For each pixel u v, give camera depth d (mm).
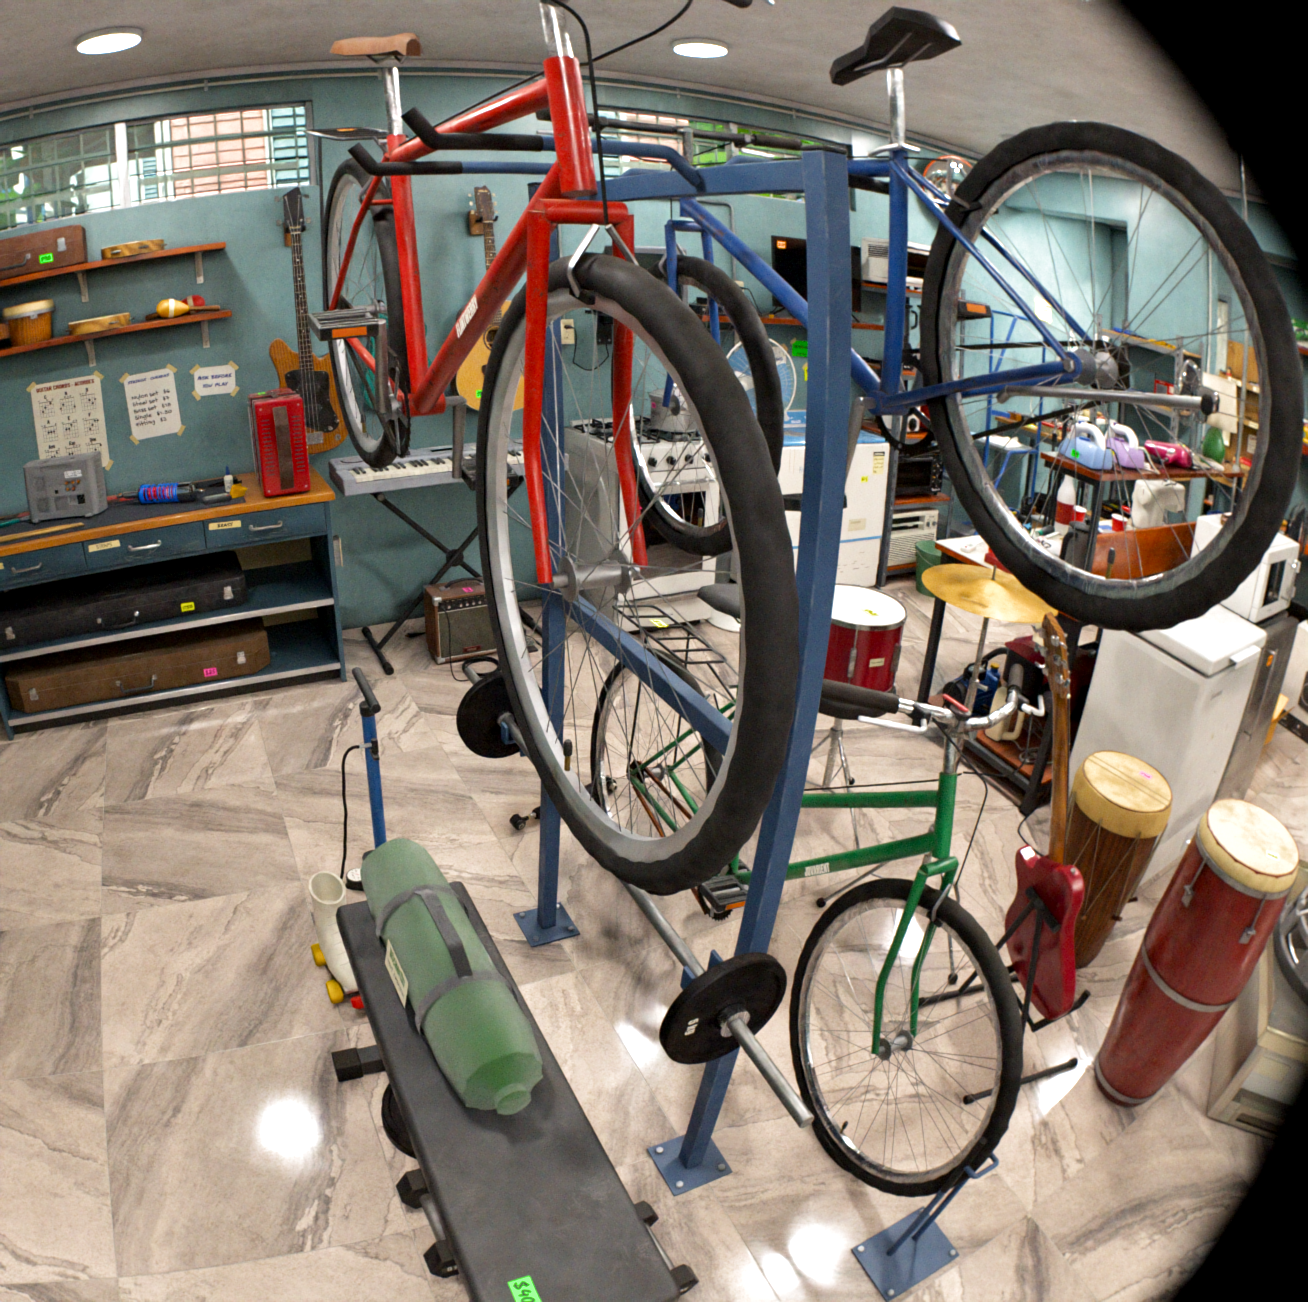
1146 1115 1336
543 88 738
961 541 2722
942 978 1936
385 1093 1795
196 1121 1796
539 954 2239
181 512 3260
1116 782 1692
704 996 1196
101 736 3422
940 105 2919
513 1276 1042
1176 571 738
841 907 1585
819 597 1030
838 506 982
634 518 864
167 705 3600
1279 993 1159
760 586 611
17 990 2168
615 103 3409
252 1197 1609
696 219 1567
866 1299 1202
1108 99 1914
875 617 2236
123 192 3151
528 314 815
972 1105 1557
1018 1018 1129
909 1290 1189
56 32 2055
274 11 2265
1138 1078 1329
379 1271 1440
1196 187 527
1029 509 2570
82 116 2916
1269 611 1830
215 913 2459
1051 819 1501
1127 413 3661
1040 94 2209
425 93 3223
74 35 2133
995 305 4356
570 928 2297
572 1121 1293
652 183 1149
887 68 964
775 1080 1091
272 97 3087
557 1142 1258
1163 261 3022
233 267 3377
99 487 3330
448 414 3887
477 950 1473
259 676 3605
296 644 3863
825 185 803
